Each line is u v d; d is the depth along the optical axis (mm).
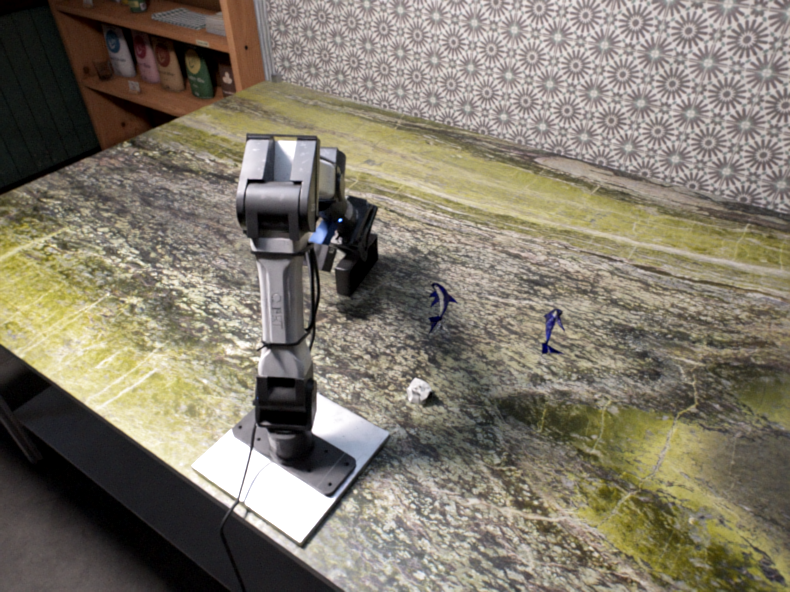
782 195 1391
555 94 1566
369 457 878
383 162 1623
